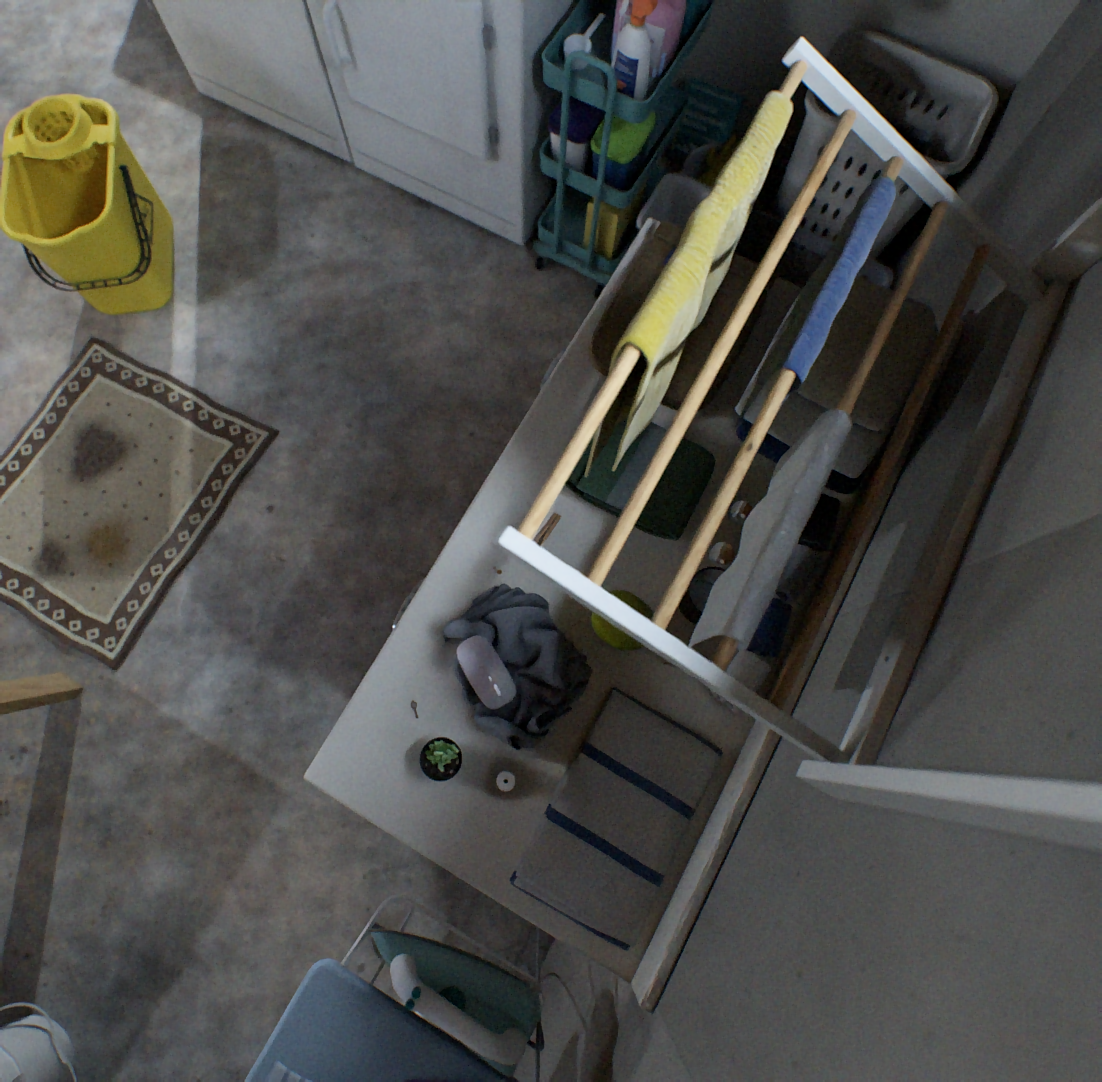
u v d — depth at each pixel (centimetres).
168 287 229.9
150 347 228.7
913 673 72.9
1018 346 85.9
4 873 187.3
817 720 91.2
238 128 251.8
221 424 220.3
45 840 189.5
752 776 99.0
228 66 229.9
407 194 243.7
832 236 215.5
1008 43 178.2
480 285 234.0
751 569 71.6
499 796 107.0
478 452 218.4
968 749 57.0
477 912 184.6
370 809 106.6
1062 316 82.9
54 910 184.9
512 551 61.7
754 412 111.6
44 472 216.8
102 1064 175.4
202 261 237.1
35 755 195.3
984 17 176.0
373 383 224.8
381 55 185.2
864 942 56.7
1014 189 133.6
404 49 179.3
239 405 223.0
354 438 219.9
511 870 104.3
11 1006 169.1
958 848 51.8
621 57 158.7
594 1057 104.3
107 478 216.2
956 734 59.8
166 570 208.0
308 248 238.2
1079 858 41.0
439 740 105.1
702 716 109.9
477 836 105.5
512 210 220.0
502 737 104.2
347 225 240.5
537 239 238.6
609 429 95.6
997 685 57.8
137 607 205.2
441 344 228.3
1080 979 36.8
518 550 61.7
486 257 236.8
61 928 183.7
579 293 233.0
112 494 214.8
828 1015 56.0
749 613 69.2
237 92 240.2
